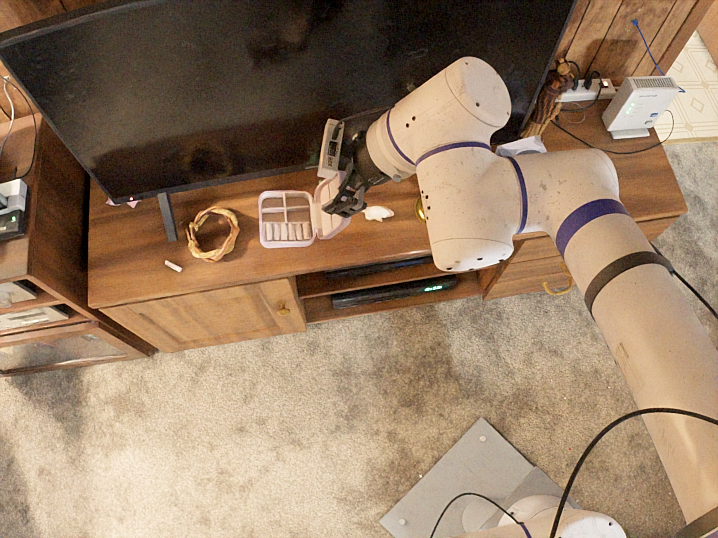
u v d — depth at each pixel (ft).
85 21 2.312
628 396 5.646
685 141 6.763
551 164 2.129
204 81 2.938
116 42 2.498
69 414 5.570
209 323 4.852
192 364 5.775
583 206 1.977
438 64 3.152
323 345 5.852
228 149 3.619
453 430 5.554
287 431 5.552
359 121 3.590
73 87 2.715
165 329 4.876
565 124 4.484
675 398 1.439
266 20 2.598
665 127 6.844
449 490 5.314
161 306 4.211
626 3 3.894
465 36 2.943
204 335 5.187
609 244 1.831
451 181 2.105
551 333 5.890
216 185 4.027
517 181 2.103
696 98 7.046
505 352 5.823
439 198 2.130
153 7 2.349
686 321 1.561
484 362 5.789
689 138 6.786
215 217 4.183
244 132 3.474
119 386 5.687
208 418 5.587
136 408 5.610
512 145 3.874
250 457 5.462
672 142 6.750
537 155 2.183
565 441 5.502
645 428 5.526
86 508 5.234
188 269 4.043
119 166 3.529
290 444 5.510
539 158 2.158
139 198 3.974
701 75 7.207
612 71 4.792
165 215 4.036
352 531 5.222
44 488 5.285
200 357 5.801
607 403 5.629
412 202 4.224
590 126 4.484
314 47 2.853
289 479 5.393
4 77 3.488
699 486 1.284
